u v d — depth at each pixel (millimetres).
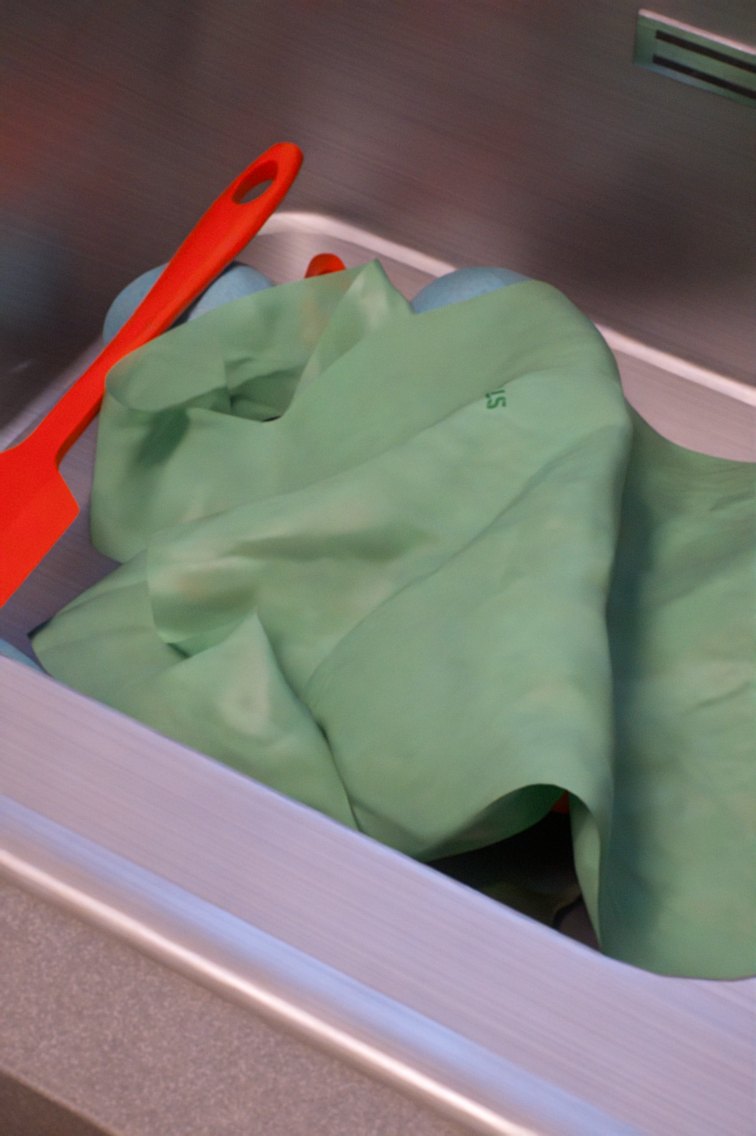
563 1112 543
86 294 947
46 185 900
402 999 563
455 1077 548
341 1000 561
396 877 585
